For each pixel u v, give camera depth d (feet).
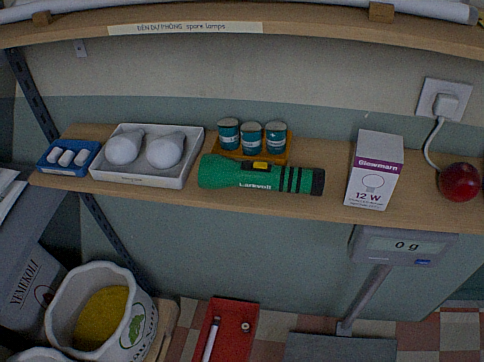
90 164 2.104
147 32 1.147
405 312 4.160
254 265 3.706
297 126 2.159
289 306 4.507
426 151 1.971
